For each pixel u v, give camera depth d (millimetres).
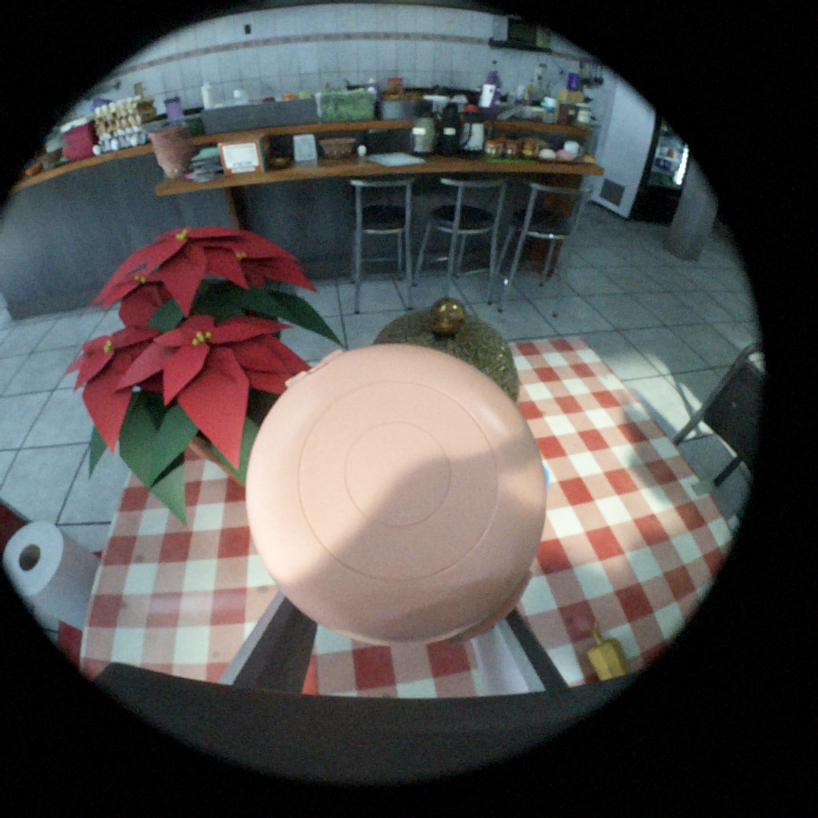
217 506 426
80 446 1424
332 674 298
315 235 2240
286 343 1916
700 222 2448
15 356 1937
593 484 431
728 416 596
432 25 2963
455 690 285
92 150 1706
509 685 65
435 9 2840
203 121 1699
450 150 1780
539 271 2430
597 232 3101
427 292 2279
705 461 1271
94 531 1145
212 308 285
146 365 237
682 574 336
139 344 269
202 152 1652
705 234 2530
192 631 323
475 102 2996
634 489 421
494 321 2019
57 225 1911
